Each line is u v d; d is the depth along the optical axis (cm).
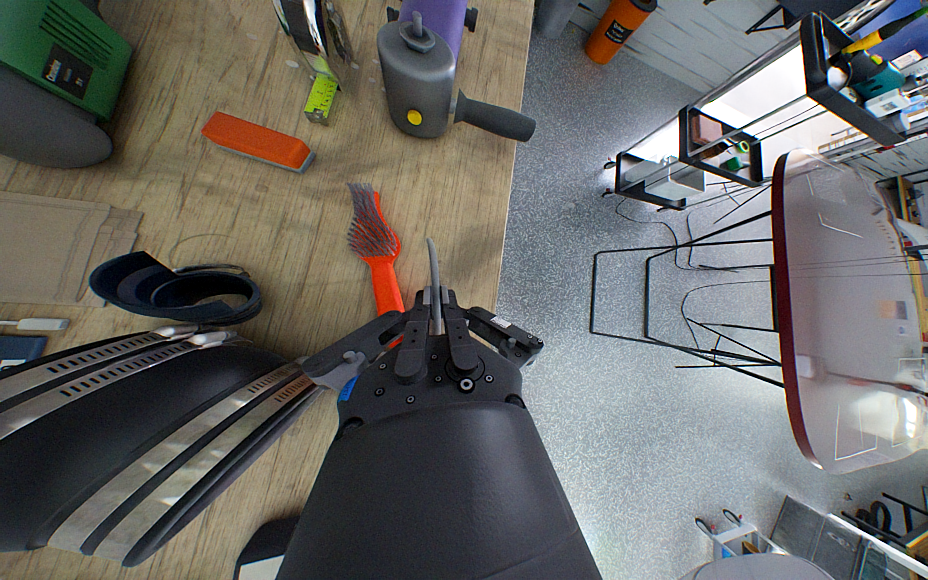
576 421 129.6
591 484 128.2
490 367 9.4
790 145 249.2
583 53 163.8
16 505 7.8
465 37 29.6
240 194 20.4
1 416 8.7
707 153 108.6
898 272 70.7
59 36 14.8
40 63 14.2
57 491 8.2
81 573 15.5
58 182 17.1
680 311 166.2
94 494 8.6
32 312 16.0
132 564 8.8
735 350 181.1
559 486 5.2
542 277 132.9
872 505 218.9
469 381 8.5
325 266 21.9
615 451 135.6
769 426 184.1
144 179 18.6
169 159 19.2
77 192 17.3
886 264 68.4
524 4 33.4
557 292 135.0
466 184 27.4
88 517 8.4
